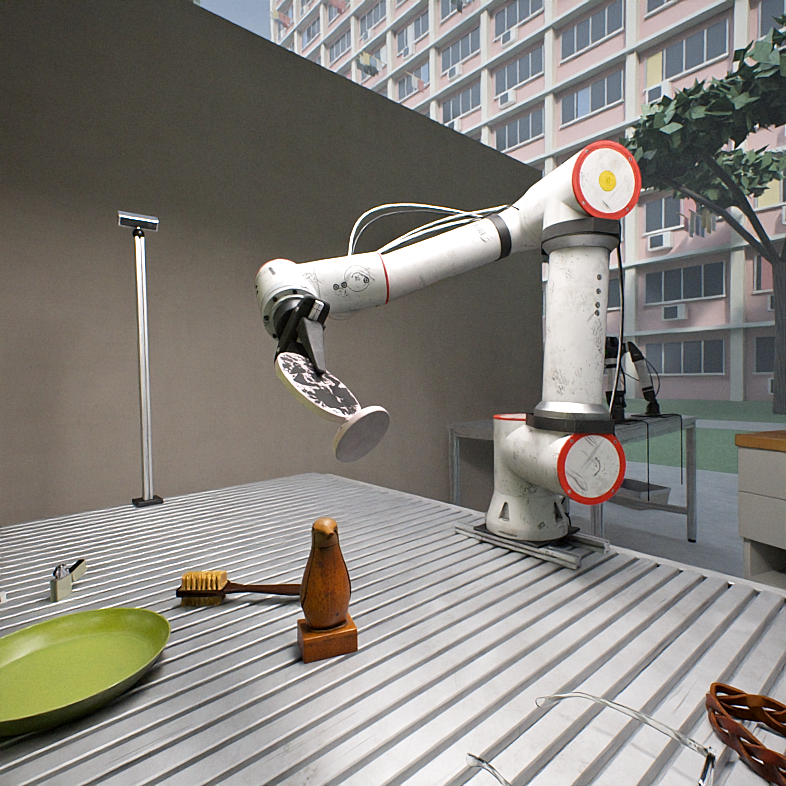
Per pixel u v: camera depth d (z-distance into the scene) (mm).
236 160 2282
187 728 455
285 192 2450
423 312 3103
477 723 465
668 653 560
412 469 3050
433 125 3149
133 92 1997
